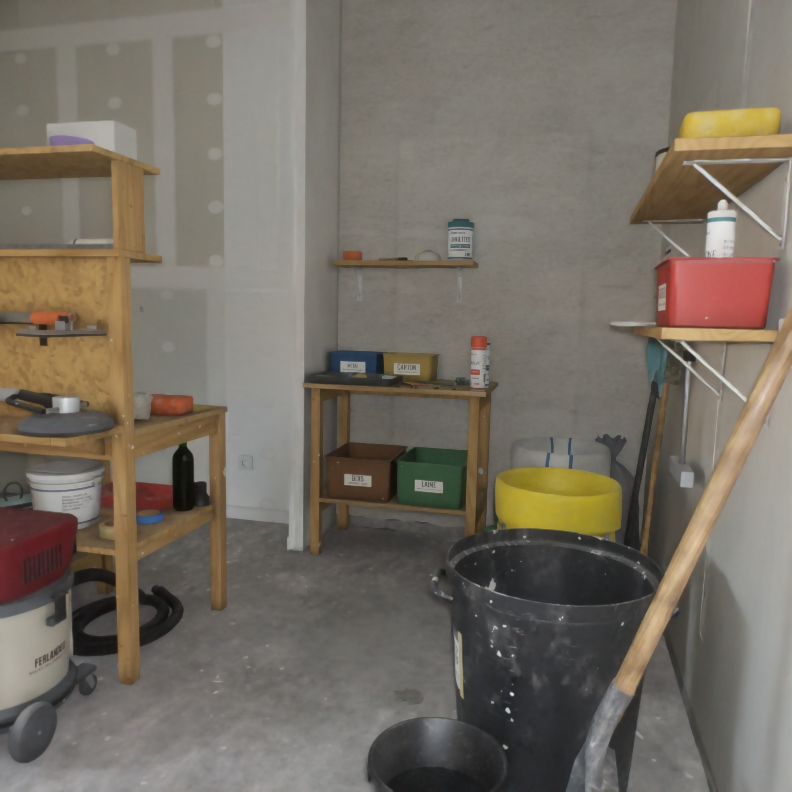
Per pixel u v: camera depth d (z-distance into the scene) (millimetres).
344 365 3303
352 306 3471
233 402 3630
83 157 1824
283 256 3468
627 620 1387
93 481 2174
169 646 2265
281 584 2808
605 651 1378
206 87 3473
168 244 3623
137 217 1937
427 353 3375
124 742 1755
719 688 1578
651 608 1134
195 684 2037
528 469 2221
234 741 1770
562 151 3137
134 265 3689
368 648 2283
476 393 2856
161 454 3777
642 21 2994
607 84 3058
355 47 3322
